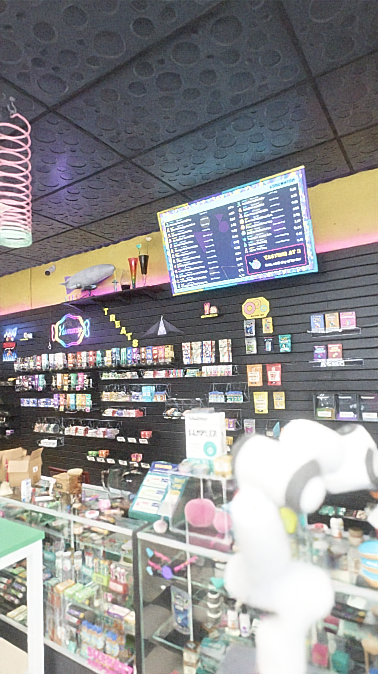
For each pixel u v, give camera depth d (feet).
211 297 11.399
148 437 11.938
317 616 2.798
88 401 13.302
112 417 13.391
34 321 16.003
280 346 10.012
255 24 5.200
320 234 9.793
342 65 5.956
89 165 8.558
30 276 16.328
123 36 5.285
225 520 4.947
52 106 6.586
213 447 5.561
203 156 8.387
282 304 10.202
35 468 8.060
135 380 12.884
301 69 6.029
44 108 6.639
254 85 6.328
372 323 8.995
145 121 7.122
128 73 5.947
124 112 6.846
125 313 13.244
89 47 5.440
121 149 7.993
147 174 9.065
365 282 9.111
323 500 9.444
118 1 4.777
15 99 6.387
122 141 7.714
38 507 6.568
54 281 15.495
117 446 13.212
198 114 6.994
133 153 8.162
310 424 2.843
